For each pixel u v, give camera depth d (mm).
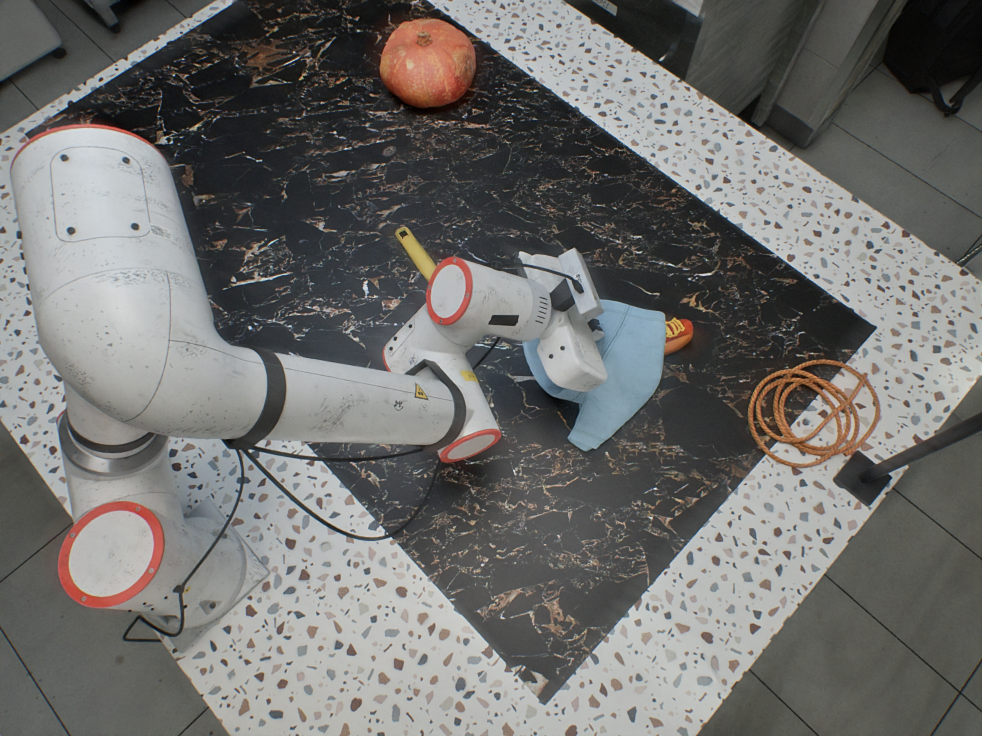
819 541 951
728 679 884
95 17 2417
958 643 1559
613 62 1315
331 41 1347
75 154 491
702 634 906
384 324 1096
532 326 815
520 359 1067
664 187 1193
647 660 894
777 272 1121
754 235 1153
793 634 1573
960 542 1649
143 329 450
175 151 1244
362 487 991
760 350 1066
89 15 2422
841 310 1091
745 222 1163
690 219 1165
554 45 1335
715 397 1036
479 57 1323
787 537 954
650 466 995
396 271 1135
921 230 2003
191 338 472
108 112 1284
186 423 483
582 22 1359
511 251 1146
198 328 481
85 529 754
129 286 452
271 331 1094
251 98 1292
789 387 1033
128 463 768
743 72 1770
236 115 1276
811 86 1959
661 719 867
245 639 913
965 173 2082
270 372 531
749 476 989
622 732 862
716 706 872
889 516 1676
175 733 1515
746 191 1189
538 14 1370
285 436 566
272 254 1152
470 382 799
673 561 944
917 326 1080
